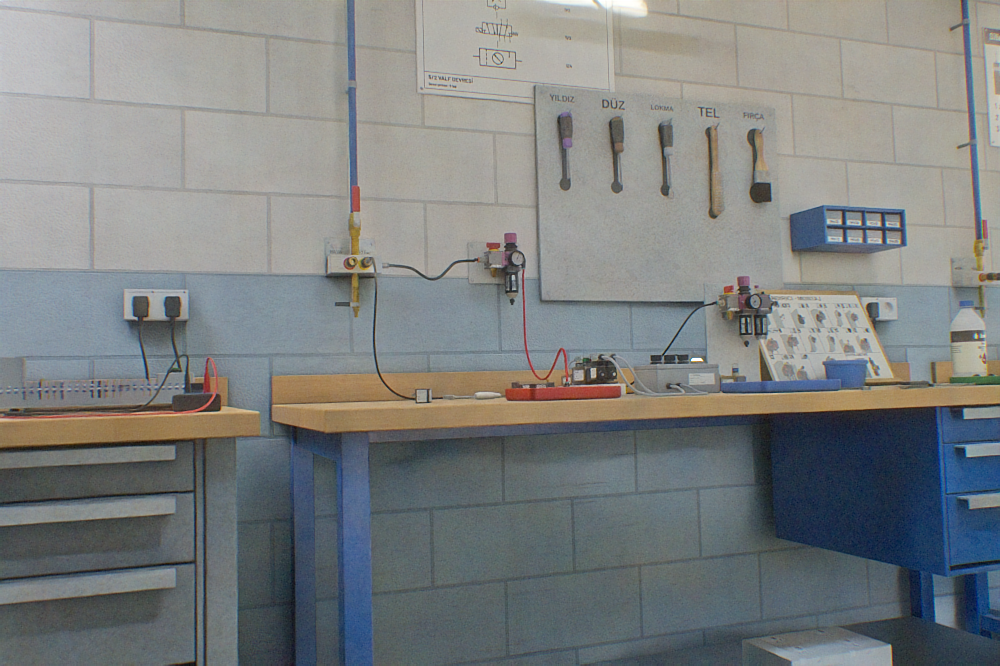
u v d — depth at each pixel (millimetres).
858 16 2971
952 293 3030
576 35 2589
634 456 2564
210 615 1479
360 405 1790
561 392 1725
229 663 1484
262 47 2275
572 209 2530
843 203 2894
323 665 2220
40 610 1398
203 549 1488
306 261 2276
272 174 2261
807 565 2746
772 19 2846
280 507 2211
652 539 2565
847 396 1913
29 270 2053
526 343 2386
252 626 2168
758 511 2697
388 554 2296
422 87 2412
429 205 2401
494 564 2394
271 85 2276
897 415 2172
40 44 2094
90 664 1417
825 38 2916
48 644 1398
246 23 2265
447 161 2428
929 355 2975
